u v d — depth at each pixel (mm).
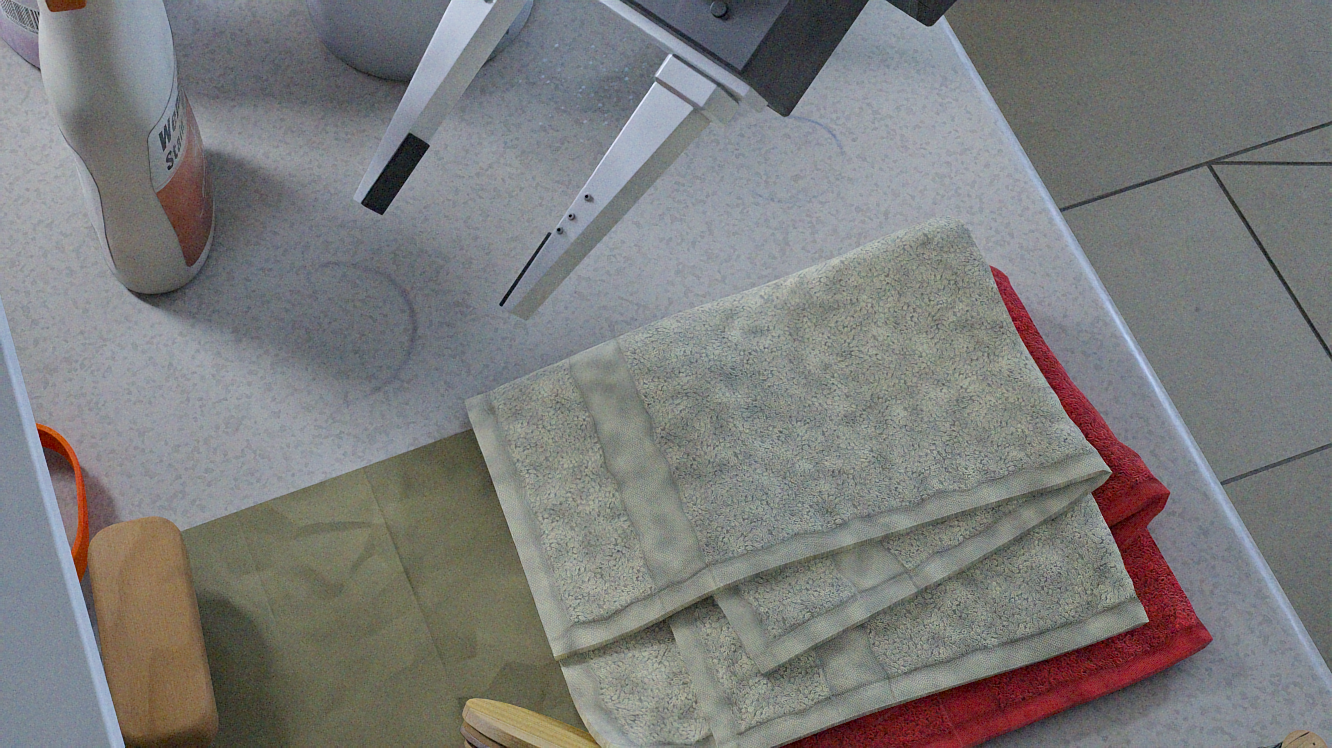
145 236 989
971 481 929
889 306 968
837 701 892
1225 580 938
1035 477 929
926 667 898
